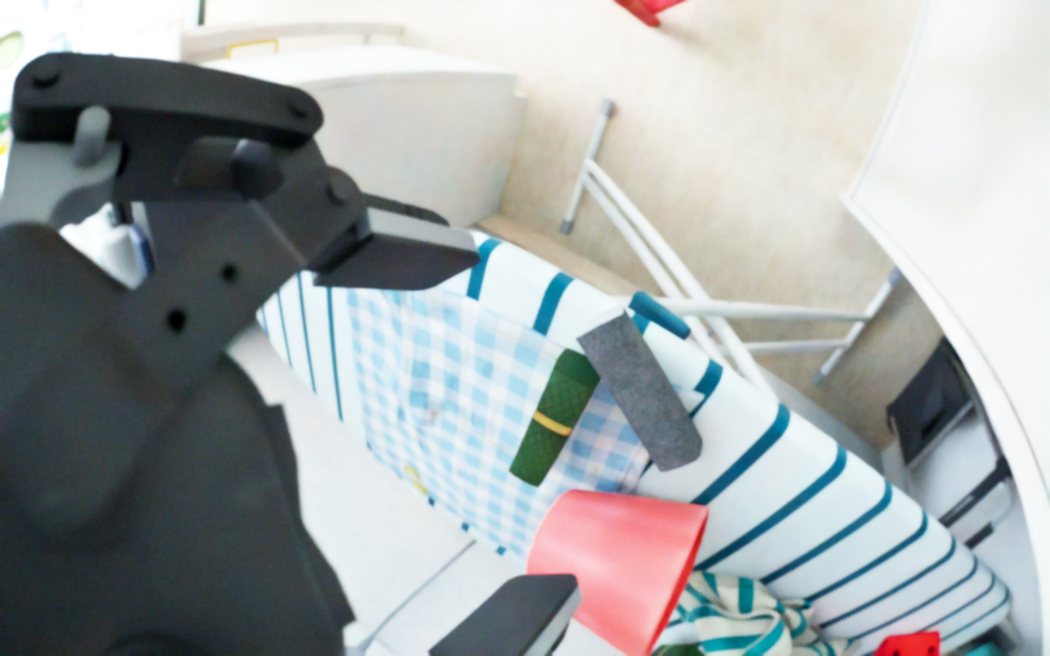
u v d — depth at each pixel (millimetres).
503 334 261
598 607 204
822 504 196
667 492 262
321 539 488
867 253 720
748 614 244
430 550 519
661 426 202
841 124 618
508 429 315
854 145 623
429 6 963
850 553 196
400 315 311
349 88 543
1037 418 97
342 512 525
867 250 717
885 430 862
